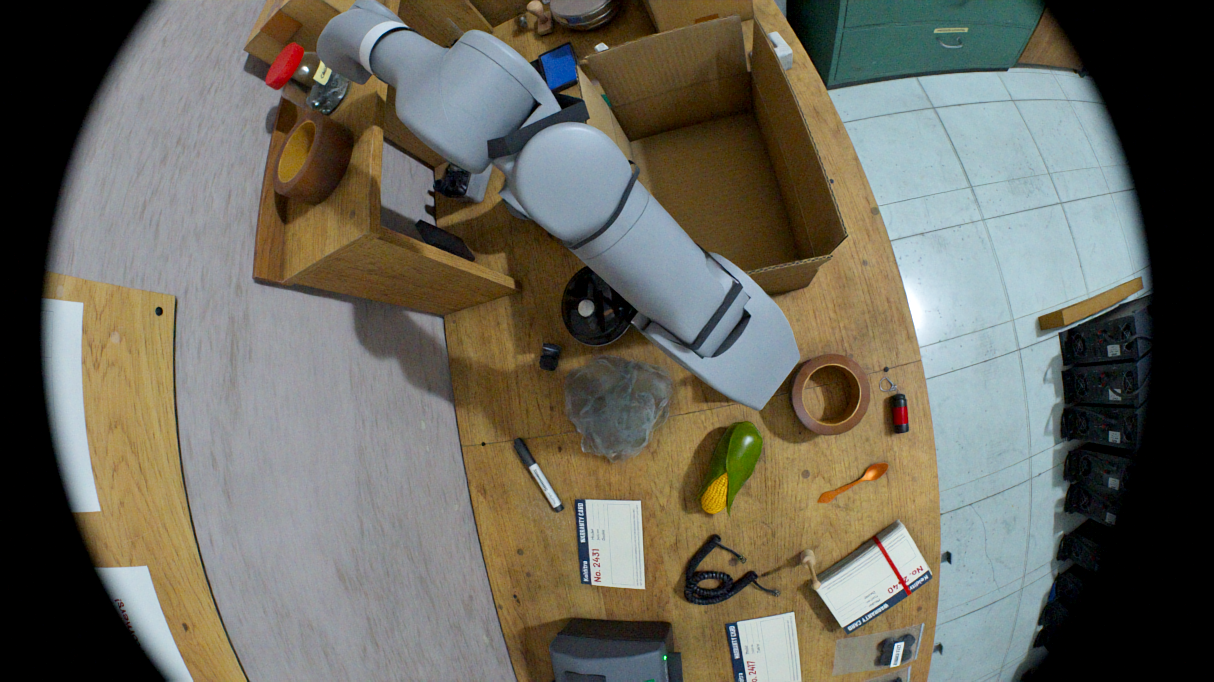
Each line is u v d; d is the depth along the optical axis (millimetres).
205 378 343
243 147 417
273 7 350
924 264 1209
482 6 803
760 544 558
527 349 719
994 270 1101
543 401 699
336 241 414
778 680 507
